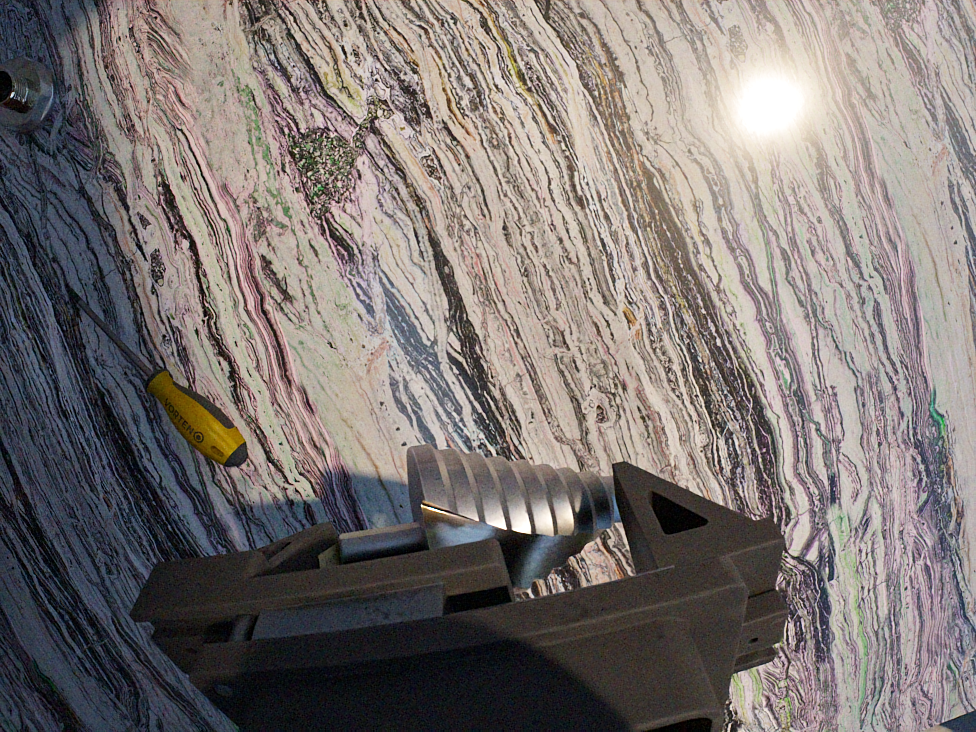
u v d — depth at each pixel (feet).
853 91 1.168
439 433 1.351
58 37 1.226
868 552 1.355
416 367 1.328
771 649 0.414
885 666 1.416
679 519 0.441
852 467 1.319
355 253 1.291
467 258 1.282
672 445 1.330
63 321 1.354
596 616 0.266
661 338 1.291
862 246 1.230
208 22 1.211
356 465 1.374
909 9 1.119
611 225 1.255
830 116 1.183
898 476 1.317
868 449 1.309
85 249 1.319
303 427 1.365
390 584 0.319
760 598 0.392
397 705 0.253
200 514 1.421
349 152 1.254
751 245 1.246
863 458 1.313
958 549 1.344
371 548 0.493
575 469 1.350
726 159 1.217
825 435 1.309
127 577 1.474
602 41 1.187
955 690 1.426
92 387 1.380
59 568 1.491
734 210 1.235
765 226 1.237
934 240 1.214
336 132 1.248
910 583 1.367
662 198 1.240
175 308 1.333
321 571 0.337
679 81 1.193
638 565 0.464
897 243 1.222
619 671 0.246
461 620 0.283
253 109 1.245
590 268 1.273
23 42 1.231
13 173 1.293
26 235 1.320
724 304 1.271
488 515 0.467
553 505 0.507
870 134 1.183
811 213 1.225
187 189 1.283
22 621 1.545
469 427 1.345
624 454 1.339
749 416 1.310
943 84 1.145
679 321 1.282
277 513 1.407
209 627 0.347
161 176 1.280
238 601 0.324
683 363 1.297
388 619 0.302
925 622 1.387
